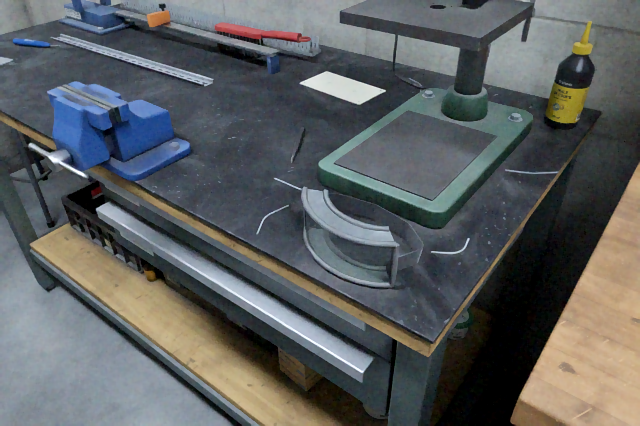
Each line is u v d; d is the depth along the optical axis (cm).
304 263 65.0
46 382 150.6
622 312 50.9
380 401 76.9
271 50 115.1
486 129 86.4
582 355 46.8
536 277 123.8
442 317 57.3
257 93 108.3
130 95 108.7
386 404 76.5
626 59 91.7
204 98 106.7
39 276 175.4
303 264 64.9
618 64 92.9
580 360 46.4
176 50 131.2
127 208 101.6
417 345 57.3
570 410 42.4
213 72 118.4
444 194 71.2
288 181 80.5
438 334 55.5
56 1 206.1
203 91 109.7
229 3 146.4
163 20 132.3
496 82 108.7
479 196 76.2
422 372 66.0
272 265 68.3
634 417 41.8
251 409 117.8
